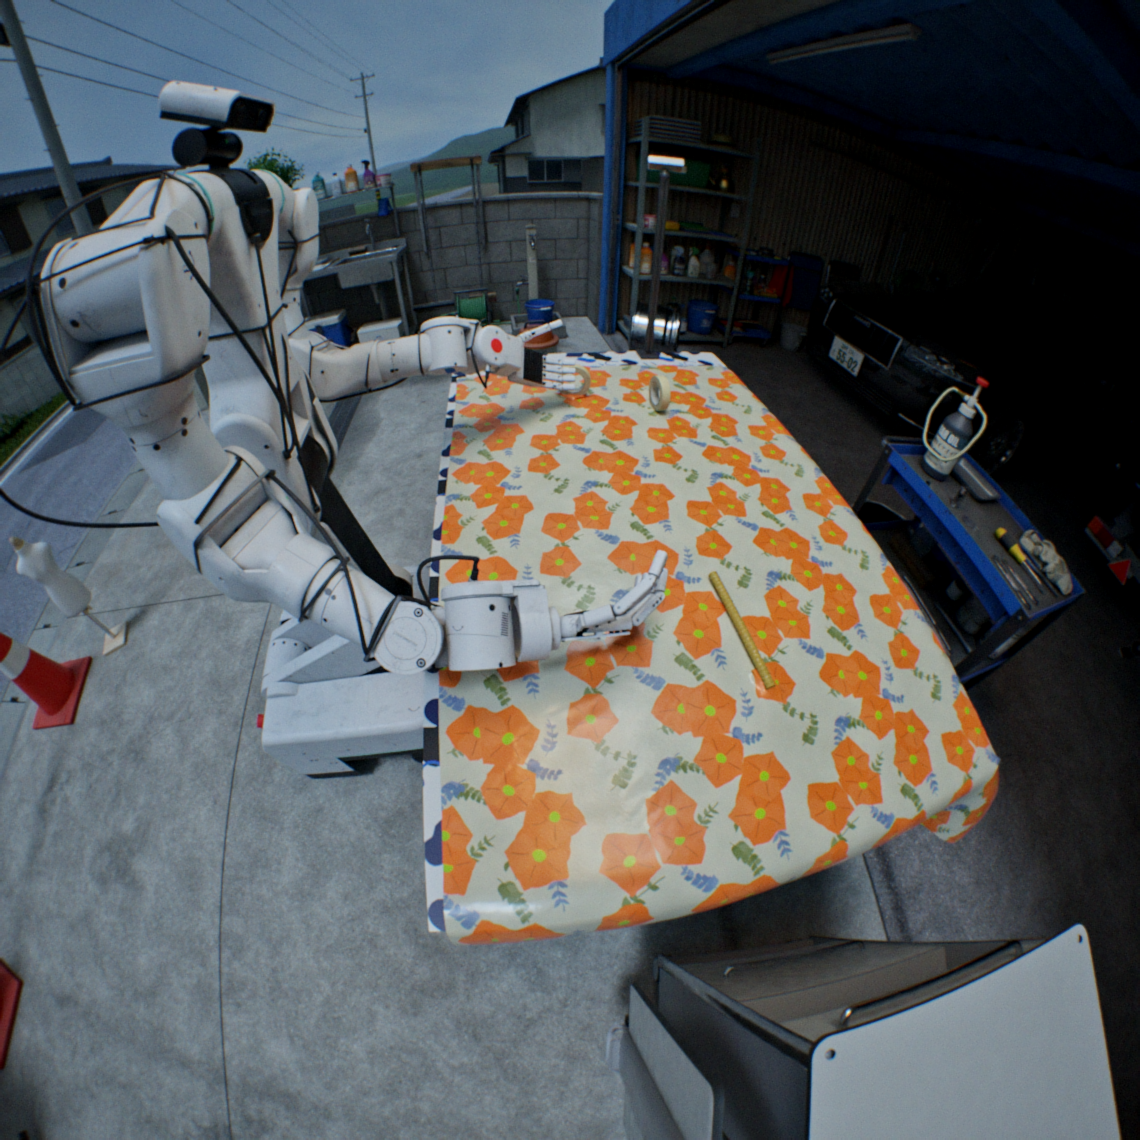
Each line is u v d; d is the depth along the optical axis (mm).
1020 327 1848
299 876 979
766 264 3055
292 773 1185
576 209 2939
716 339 3249
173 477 335
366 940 884
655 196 2613
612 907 377
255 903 904
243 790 1128
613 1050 564
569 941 912
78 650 1416
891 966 401
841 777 451
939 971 371
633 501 777
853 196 2488
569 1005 796
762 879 388
